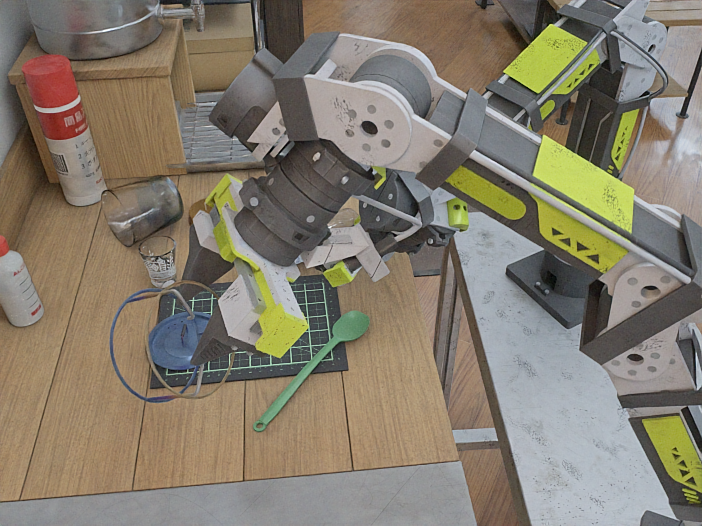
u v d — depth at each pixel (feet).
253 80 1.508
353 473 2.418
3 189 3.289
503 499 5.363
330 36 1.538
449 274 4.051
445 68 10.988
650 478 2.640
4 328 2.951
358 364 2.792
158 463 2.451
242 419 2.593
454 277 4.101
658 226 1.518
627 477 2.645
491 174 1.394
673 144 9.252
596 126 2.781
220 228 1.686
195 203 3.525
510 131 1.516
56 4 3.231
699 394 1.574
